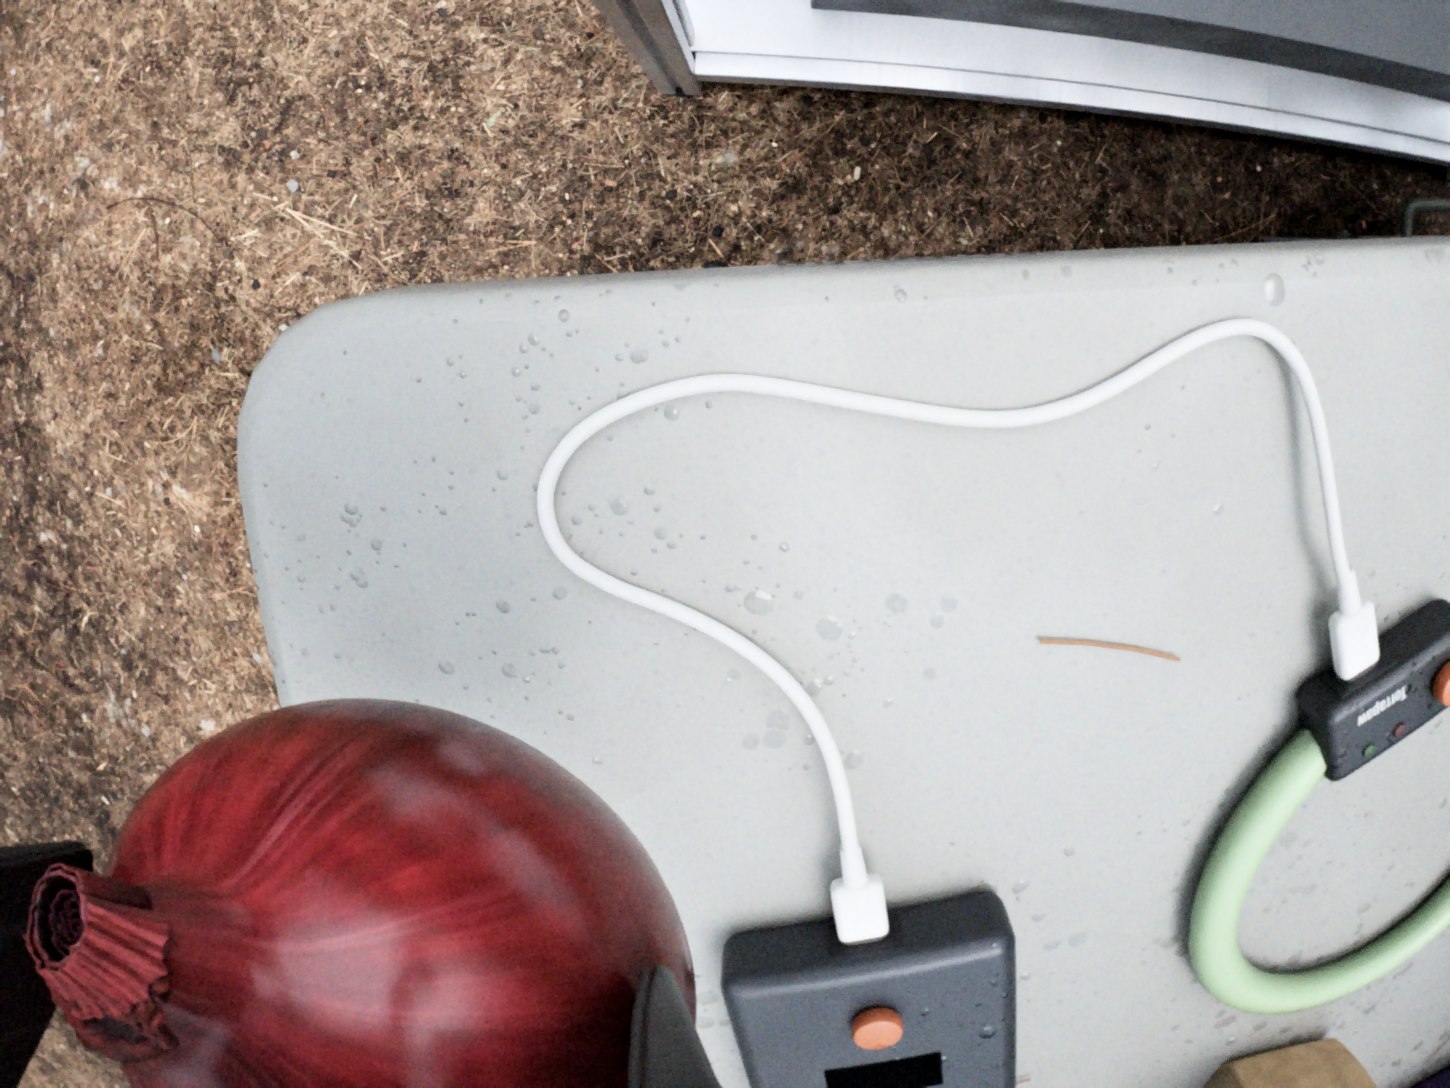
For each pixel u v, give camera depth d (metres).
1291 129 0.737
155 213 0.969
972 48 0.745
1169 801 0.191
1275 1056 0.188
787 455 0.191
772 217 0.921
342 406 0.197
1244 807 0.182
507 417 0.194
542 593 0.197
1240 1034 0.196
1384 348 0.179
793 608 0.193
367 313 0.196
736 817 0.199
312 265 0.959
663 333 0.191
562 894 0.080
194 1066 0.057
